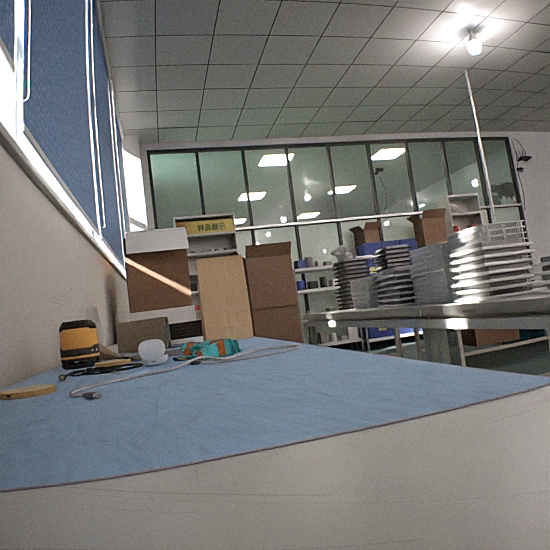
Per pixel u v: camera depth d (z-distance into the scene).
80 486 0.283
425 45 5.567
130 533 0.208
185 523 0.215
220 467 0.295
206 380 0.717
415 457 0.265
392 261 4.470
